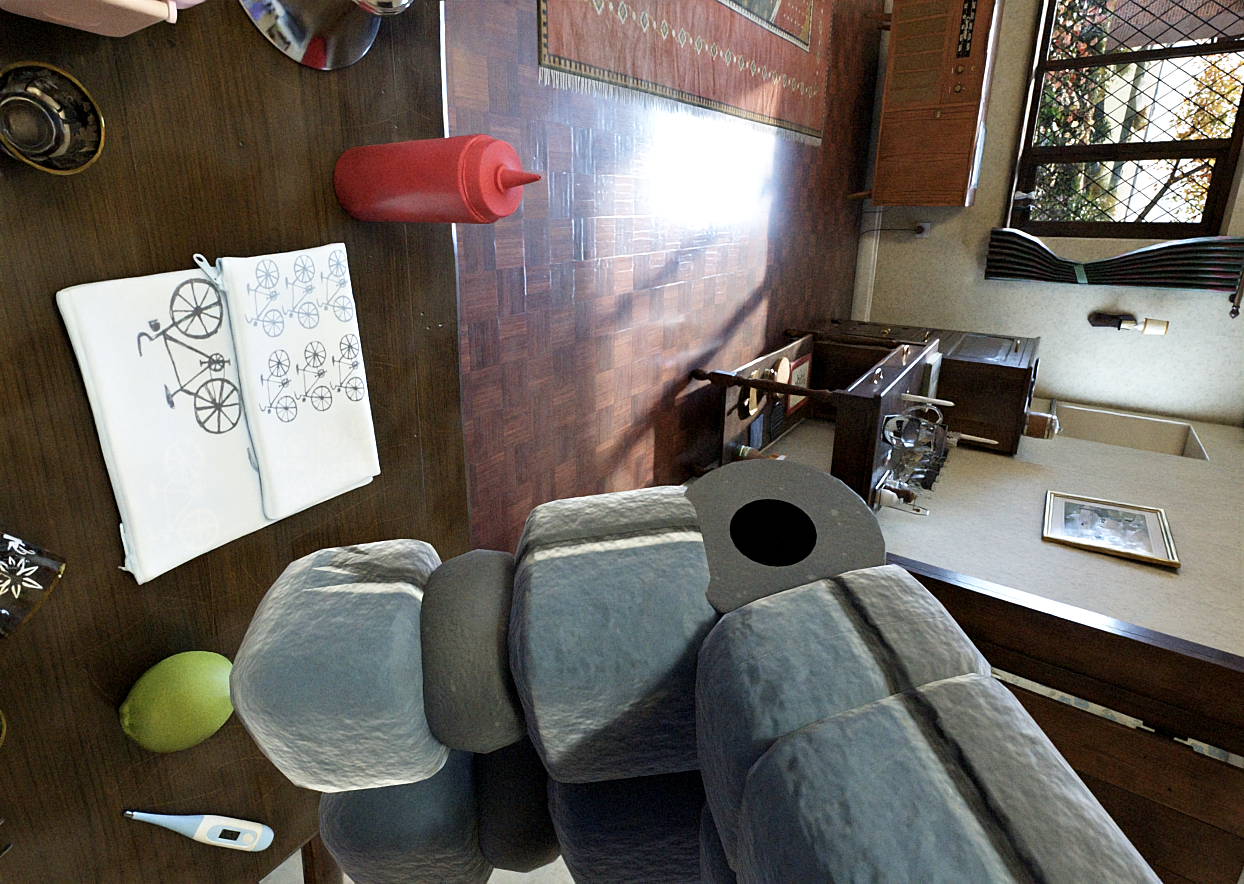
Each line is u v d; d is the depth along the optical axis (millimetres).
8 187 358
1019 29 3833
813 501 51
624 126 2075
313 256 492
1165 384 3785
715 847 52
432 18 565
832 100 3677
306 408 512
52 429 392
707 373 2714
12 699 397
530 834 59
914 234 4412
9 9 313
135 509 424
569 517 52
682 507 52
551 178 1828
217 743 509
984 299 4246
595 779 51
